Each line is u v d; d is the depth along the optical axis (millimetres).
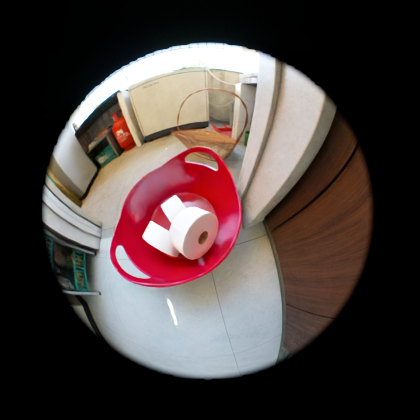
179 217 233
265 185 191
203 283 297
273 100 59
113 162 798
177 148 686
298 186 147
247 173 235
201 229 238
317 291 65
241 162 570
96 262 286
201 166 356
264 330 153
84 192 508
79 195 468
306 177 119
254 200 255
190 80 319
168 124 738
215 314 233
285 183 136
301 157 81
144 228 356
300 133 62
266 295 250
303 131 55
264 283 277
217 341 153
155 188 394
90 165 547
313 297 68
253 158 187
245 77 164
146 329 157
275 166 142
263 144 145
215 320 218
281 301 219
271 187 172
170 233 232
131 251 232
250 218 301
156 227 251
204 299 267
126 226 274
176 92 421
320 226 99
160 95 398
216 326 202
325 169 68
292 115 54
